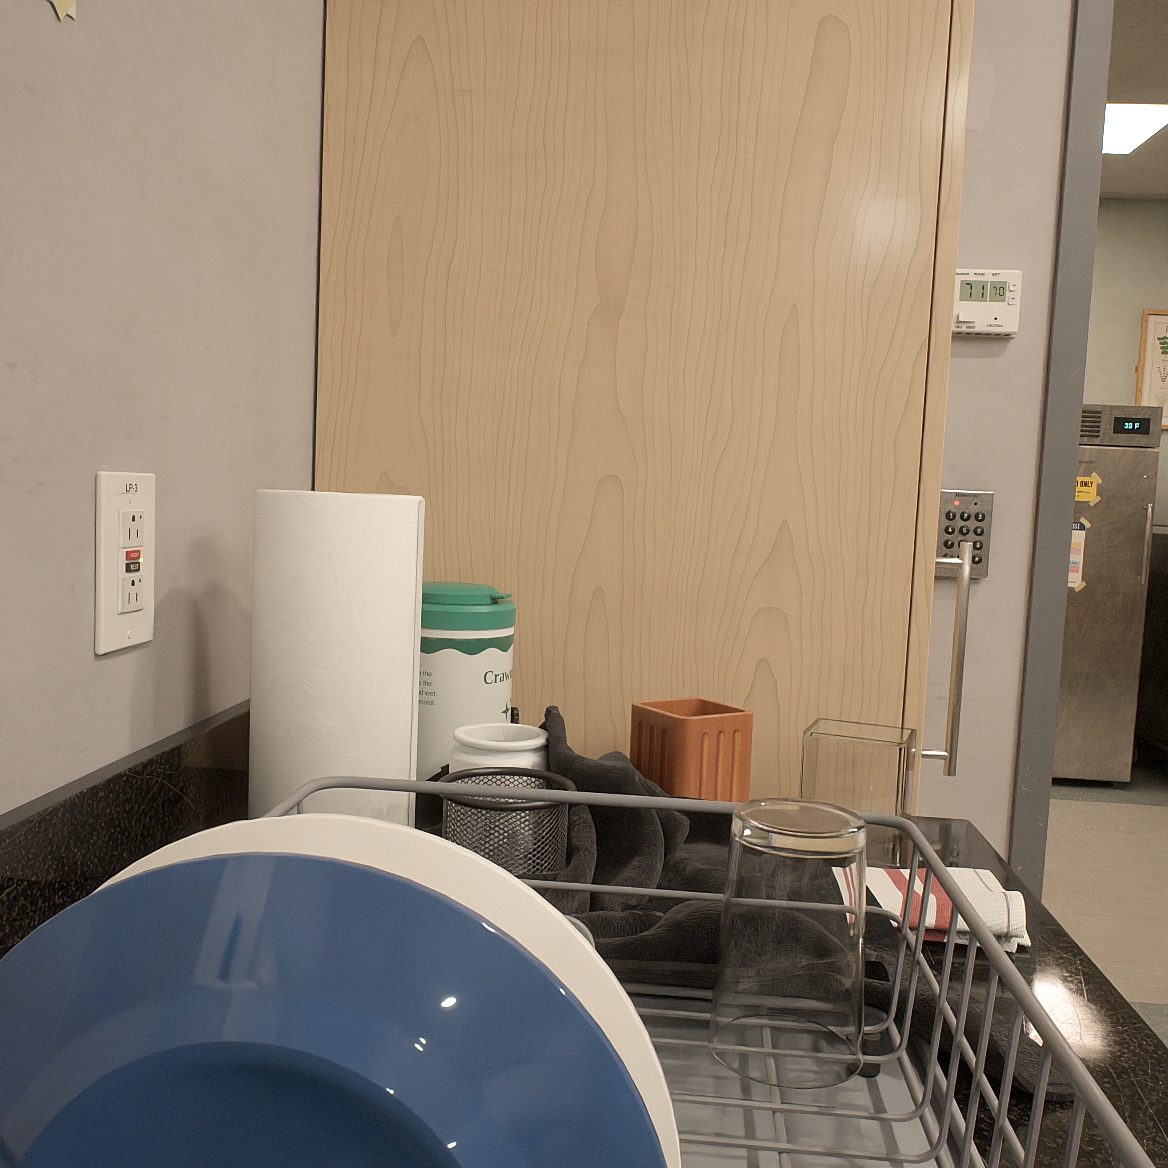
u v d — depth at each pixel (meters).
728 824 0.869
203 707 0.863
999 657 1.682
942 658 1.690
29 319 0.610
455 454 1.068
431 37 1.038
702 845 0.871
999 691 1.686
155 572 0.772
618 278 1.040
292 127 0.985
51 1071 0.236
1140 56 3.635
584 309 1.045
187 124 0.784
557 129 1.034
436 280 1.056
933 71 0.999
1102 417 4.707
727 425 1.042
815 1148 0.451
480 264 1.051
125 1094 0.231
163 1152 0.230
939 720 1.698
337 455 1.078
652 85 1.023
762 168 1.020
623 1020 0.265
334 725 0.746
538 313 1.049
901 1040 0.526
